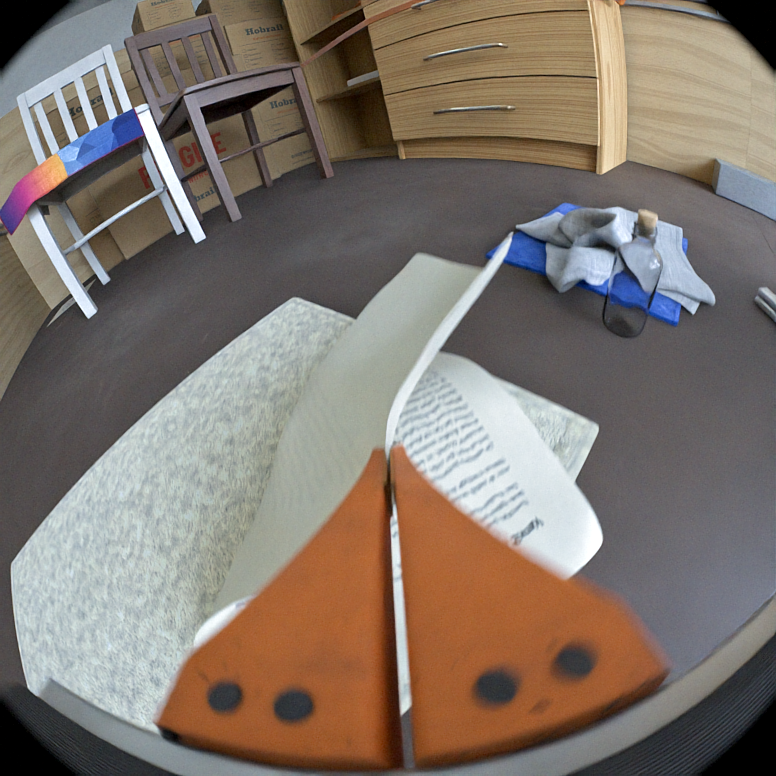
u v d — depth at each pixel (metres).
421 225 0.452
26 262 1.006
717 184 0.467
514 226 0.399
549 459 0.151
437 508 0.062
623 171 0.622
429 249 0.384
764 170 0.370
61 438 0.292
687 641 0.079
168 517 0.185
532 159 0.714
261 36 0.993
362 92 1.227
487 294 0.293
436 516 0.059
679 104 0.470
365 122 1.393
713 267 0.265
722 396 0.159
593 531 0.129
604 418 0.178
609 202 0.440
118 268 1.065
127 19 0.821
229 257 0.564
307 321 0.313
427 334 0.156
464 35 0.515
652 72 0.456
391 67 0.723
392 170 0.858
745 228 0.340
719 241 0.310
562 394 0.199
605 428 0.173
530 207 0.448
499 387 0.174
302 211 0.684
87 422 0.299
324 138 1.332
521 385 0.211
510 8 0.384
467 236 0.395
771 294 0.185
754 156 0.373
